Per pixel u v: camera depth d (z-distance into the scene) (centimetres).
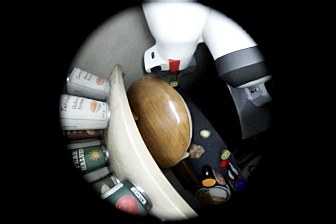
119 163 8.2
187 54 8.8
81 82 6.9
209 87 106.9
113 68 17.5
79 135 7.8
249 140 35.3
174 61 10.2
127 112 9.5
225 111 90.2
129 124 8.3
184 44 6.4
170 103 14.3
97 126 9.0
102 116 9.6
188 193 25.7
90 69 11.6
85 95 8.9
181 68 13.5
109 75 18.4
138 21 9.4
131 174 6.6
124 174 7.4
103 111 10.0
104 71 15.8
